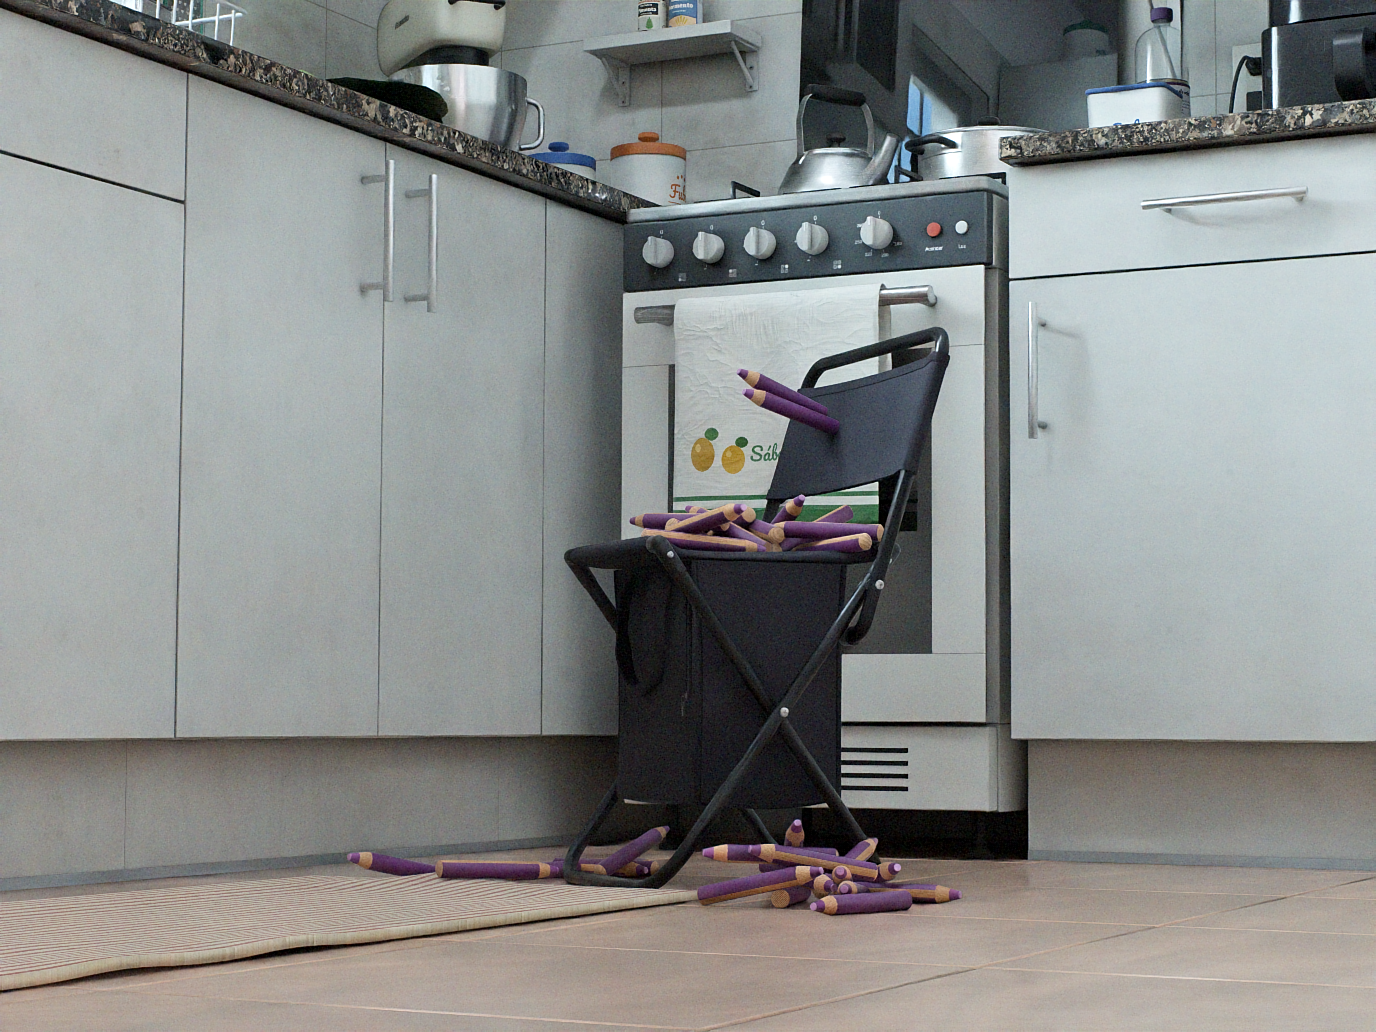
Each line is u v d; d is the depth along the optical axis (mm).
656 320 3424
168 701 2767
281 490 2956
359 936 2019
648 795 2731
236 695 2871
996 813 3848
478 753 3431
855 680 3320
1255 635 3114
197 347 2828
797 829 2500
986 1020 1547
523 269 3442
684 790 2643
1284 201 3132
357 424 3093
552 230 3513
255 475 2913
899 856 3361
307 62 4023
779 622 2664
